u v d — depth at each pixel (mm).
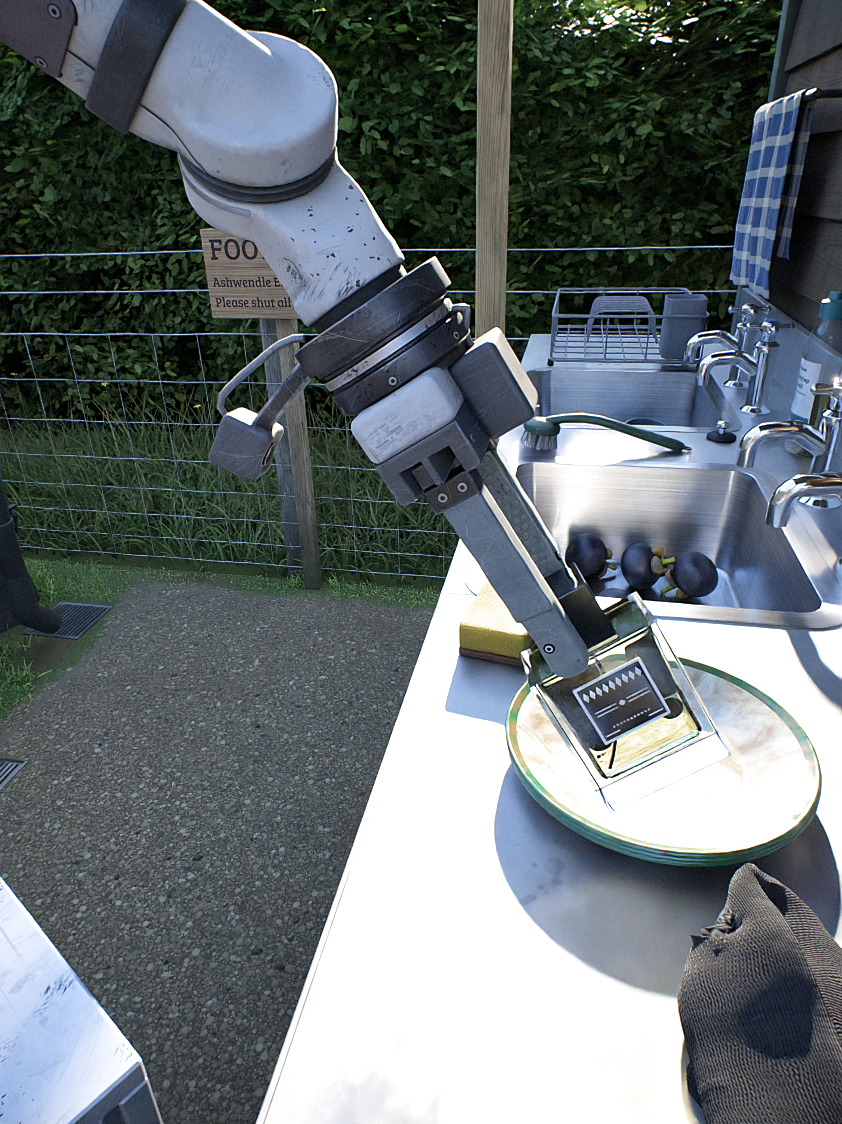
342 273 277
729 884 420
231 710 1994
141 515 2914
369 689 2060
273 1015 1261
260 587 2596
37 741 1904
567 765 497
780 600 804
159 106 256
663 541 1049
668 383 1491
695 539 1038
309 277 282
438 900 416
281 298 2108
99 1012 390
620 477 1024
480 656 619
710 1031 330
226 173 264
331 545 2715
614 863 435
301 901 1459
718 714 533
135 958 1361
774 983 332
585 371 1514
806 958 356
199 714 1983
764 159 1372
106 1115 370
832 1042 311
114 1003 1287
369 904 415
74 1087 358
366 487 3007
